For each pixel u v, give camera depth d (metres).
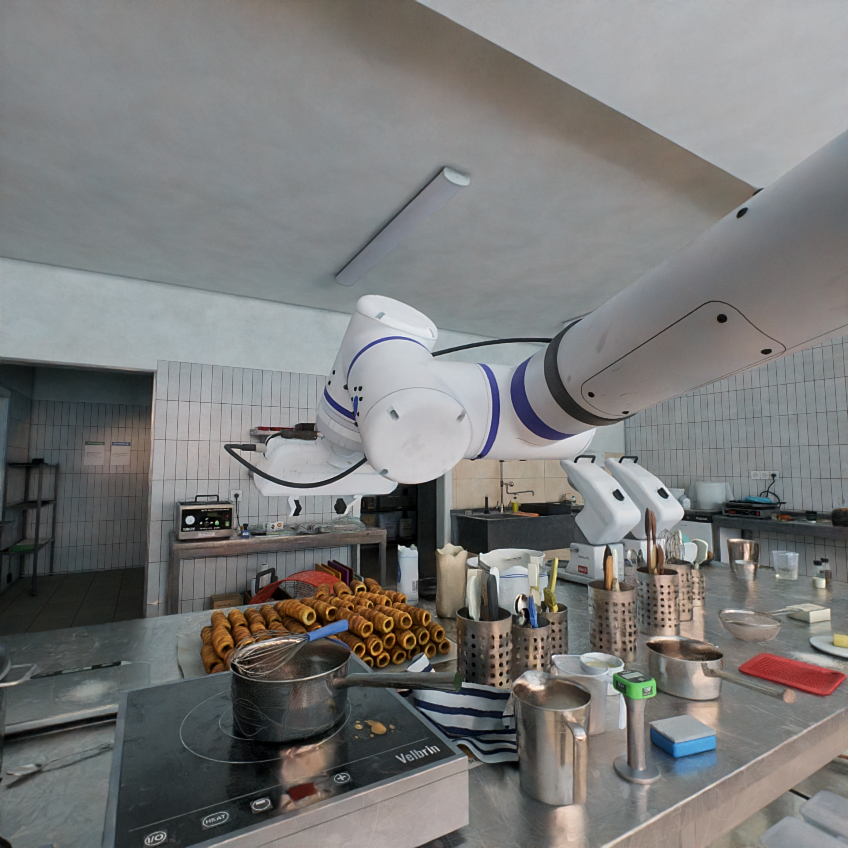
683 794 0.734
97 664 1.211
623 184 2.400
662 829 0.691
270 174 2.324
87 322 3.459
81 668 1.120
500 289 3.846
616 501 1.997
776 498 4.709
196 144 2.103
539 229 2.865
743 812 0.805
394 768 0.637
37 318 3.316
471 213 2.685
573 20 1.315
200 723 0.746
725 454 5.149
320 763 0.647
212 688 0.864
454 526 4.787
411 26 1.533
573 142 2.088
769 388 4.805
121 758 0.656
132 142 2.087
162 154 2.170
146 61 1.664
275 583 2.691
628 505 2.009
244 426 3.943
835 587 1.988
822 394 4.417
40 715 0.905
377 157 2.195
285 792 0.589
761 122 1.703
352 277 3.435
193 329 3.805
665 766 0.804
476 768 0.800
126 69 1.698
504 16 1.305
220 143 2.097
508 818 0.686
